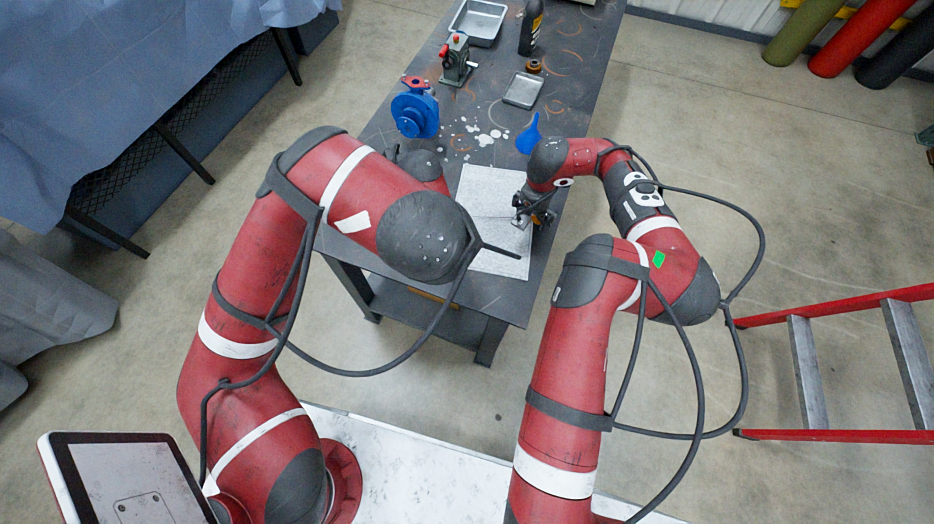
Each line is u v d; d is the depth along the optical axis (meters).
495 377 1.721
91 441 0.350
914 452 1.607
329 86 2.638
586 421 0.435
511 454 1.574
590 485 0.442
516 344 1.795
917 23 2.407
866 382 1.742
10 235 1.390
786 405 1.687
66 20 1.319
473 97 1.358
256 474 0.455
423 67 1.432
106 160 1.597
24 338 1.574
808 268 2.021
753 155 2.404
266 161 2.304
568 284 0.481
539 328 1.835
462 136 1.265
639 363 1.764
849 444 1.616
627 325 1.851
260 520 0.457
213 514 0.420
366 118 2.495
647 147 2.419
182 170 2.183
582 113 1.329
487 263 1.034
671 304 0.486
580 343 0.447
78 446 0.334
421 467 0.789
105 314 1.723
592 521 0.451
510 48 1.498
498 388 1.698
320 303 1.875
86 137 1.496
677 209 2.190
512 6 1.640
